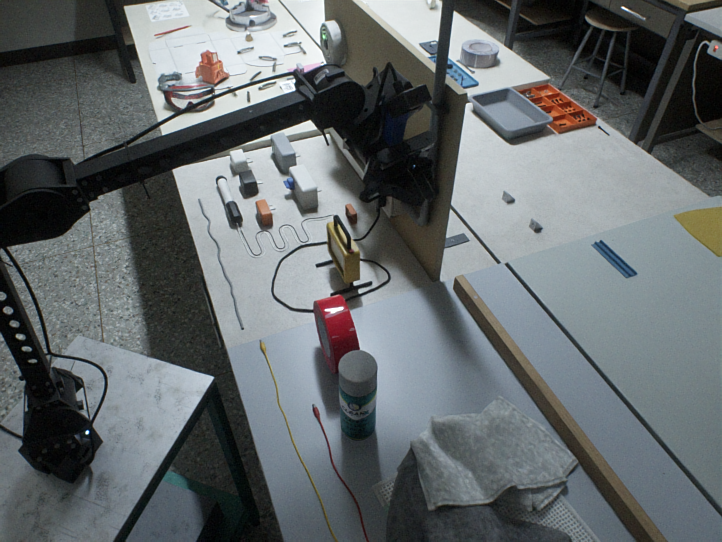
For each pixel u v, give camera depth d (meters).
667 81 2.705
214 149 0.704
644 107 2.811
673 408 0.998
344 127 0.768
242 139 0.713
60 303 2.238
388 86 0.771
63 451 0.911
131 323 2.160
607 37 3.655
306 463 0.931
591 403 1.007
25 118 3.284
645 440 0.955
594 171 1.552
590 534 0.843
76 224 2.588
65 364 1.123
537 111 1.719
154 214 2.635
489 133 1.699
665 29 2.583
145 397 1.066
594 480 0.900
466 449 0.894
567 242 1.344
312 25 2.259
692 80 2.771
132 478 0.952
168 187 2.787
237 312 1.188
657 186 1.500
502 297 1.192
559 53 3.847
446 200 1.089
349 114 0.745
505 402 0.994
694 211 1.390
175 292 2.275
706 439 0.955
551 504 0.876
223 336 1.149
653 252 1.288
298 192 1.441
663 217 1.377
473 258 1.308
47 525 0.898
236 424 1.846
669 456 0.935
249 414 0.997
